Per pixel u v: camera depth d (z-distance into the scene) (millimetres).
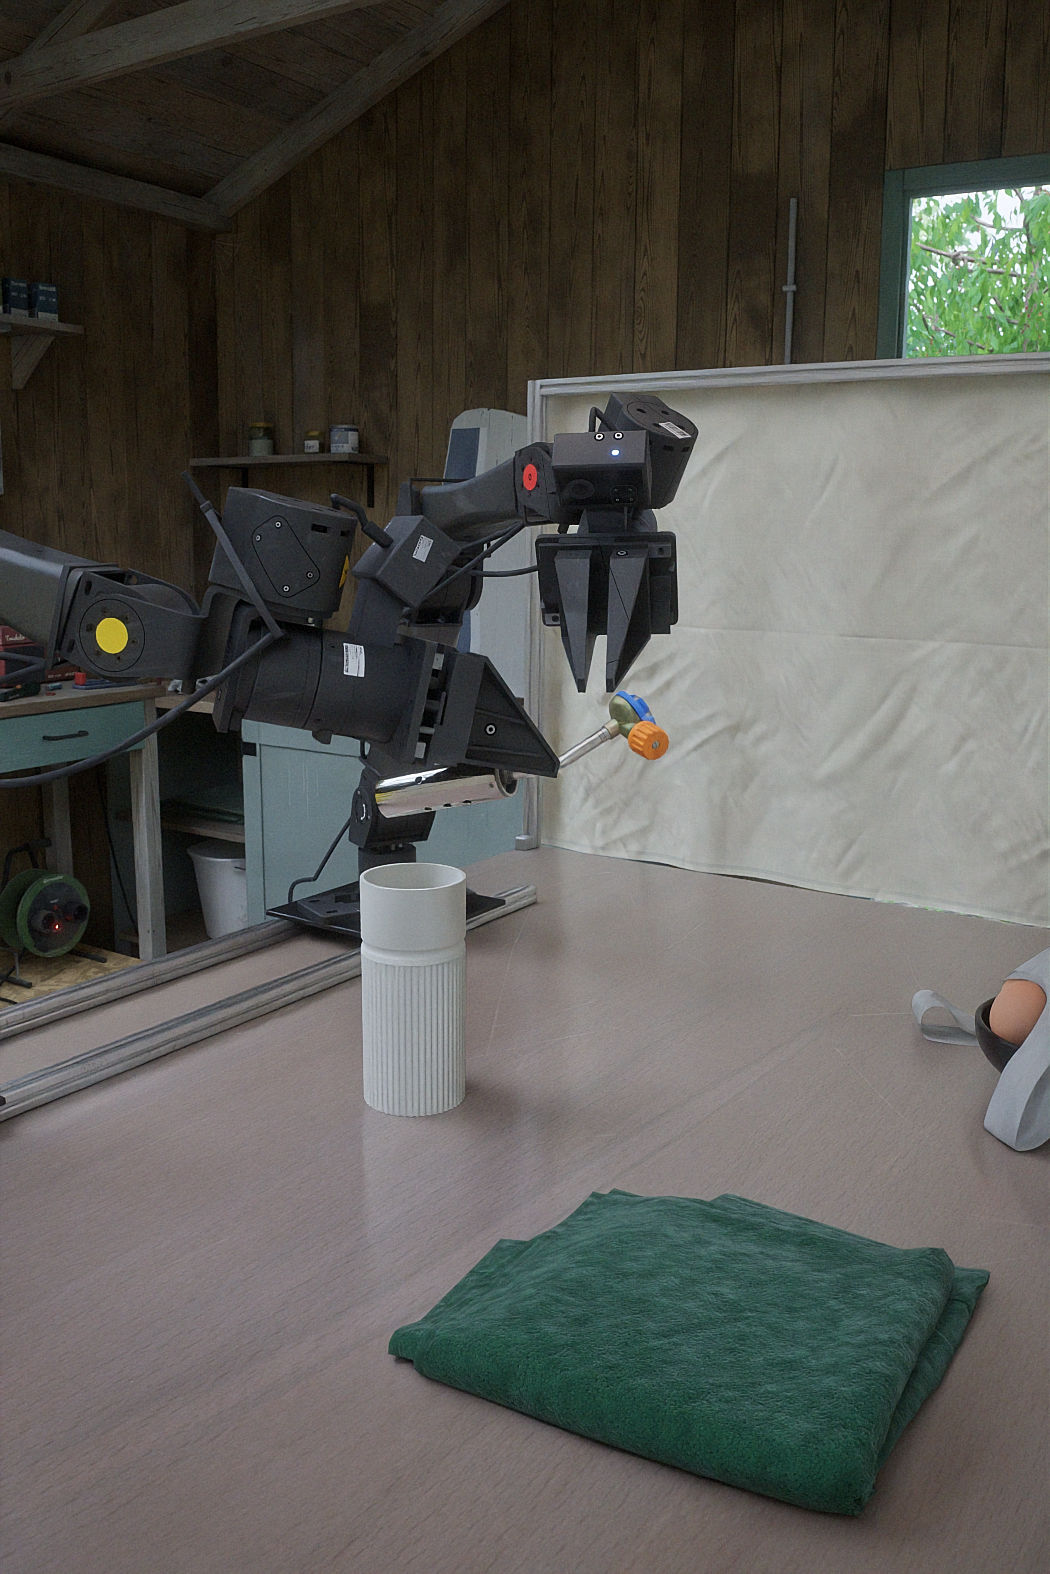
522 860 1742
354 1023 1152
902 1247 791
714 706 1650
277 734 3178
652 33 2930
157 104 3176
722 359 2970
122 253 3455
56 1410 628
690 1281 697
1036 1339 696
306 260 3567
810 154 2784
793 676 1594
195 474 3778
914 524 1480
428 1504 572
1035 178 2558
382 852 1395
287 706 743
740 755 1649
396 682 759
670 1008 1199
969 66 2580
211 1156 899
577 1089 1020
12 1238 785
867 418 1484
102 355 3442
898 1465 598
